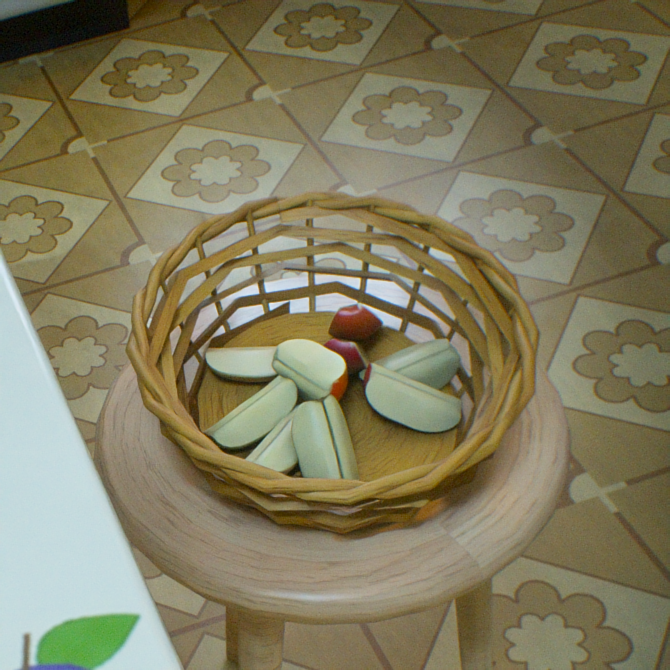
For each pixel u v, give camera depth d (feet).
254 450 2.484
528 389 2.270
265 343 2.780
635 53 6.073
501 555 2.369
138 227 5.646
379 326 2.635
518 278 5.085
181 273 2.709
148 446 2.657
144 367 2.428
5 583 1.144
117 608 1.108
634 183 5.401
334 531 2.392
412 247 2.683
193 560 2.435
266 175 5.788
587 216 5.292
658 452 4.379
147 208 5.734
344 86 6.208
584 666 3.848
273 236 2.775
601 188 5.407
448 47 6.326
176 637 4.115
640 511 4.217
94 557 1.151
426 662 3.929
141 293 2.599
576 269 5.076
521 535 2.385
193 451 2.279
